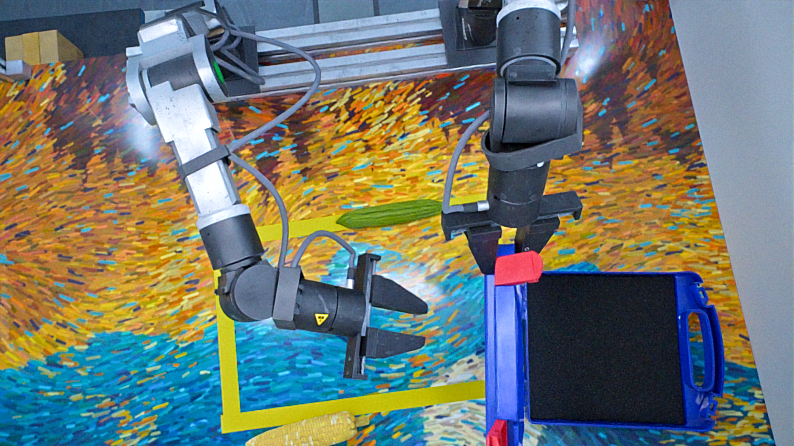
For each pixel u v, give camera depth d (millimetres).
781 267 826
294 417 922
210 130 607
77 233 989
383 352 668
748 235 892
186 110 600
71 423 930
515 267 620
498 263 637
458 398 921
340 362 937
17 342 957
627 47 1026
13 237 991
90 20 1852
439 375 929
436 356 934
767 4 787
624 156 988
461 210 584
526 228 608
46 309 966
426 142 1003
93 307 964
